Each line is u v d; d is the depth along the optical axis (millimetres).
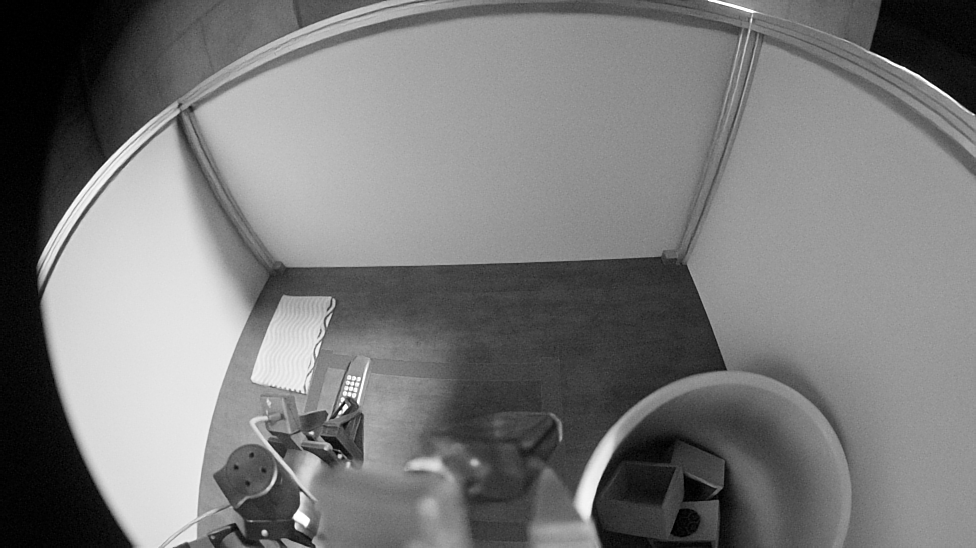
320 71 353
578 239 669
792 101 325
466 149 497
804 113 307
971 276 102
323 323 550
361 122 432
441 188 547
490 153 507
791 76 314
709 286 603
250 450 138
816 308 310
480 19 351
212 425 308
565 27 371
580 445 432
